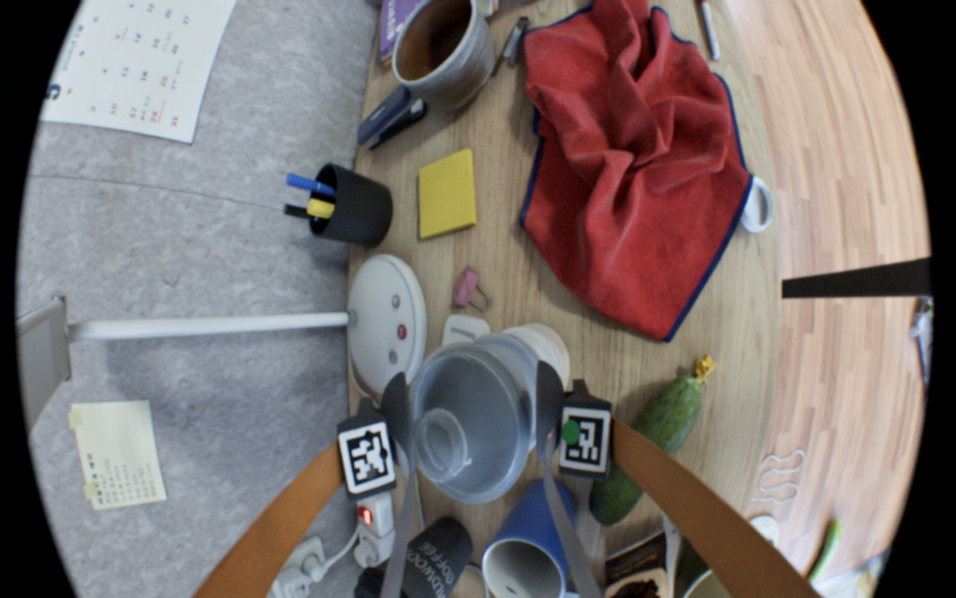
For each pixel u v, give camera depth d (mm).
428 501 352
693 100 170
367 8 405
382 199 355
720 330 188
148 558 98
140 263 143
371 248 398
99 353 90
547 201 270
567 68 245
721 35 157
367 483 84
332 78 372
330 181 335
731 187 168
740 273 176
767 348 159
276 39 261
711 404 191
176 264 190
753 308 169
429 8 262
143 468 127
